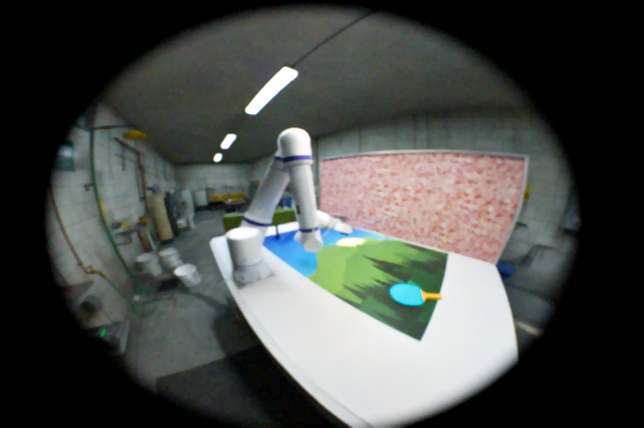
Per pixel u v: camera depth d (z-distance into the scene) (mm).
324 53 703
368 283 660
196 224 4075
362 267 809
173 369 427
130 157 1437
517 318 584
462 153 704
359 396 161
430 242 1035
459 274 632
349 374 232
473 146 1276
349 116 2183
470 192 740
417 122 1738
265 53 668
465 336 266
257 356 723
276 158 663
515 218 520
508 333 194
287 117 2282
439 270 704
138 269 1362
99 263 664
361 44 547
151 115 1229
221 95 1282
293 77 1095
